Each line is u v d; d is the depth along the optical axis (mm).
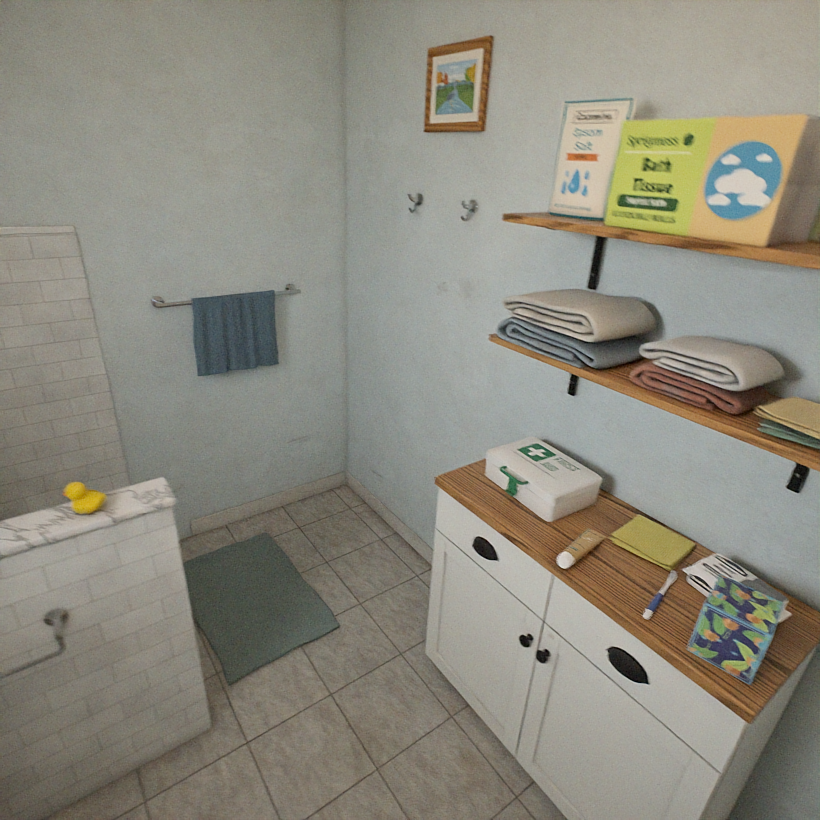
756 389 1080
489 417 1930
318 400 2746
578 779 1390
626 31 1239
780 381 1134
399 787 1595
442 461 2235
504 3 1495
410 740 1726
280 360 2532
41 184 1768
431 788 1596
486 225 1736
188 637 1544
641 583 1221
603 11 1272
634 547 1319
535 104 1484
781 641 1085
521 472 1467
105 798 1535
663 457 1397
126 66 1785
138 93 1831
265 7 1959
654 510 1454
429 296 2064
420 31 1791
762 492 1213
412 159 1970
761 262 1115
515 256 1663
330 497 2943
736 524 1278
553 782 1480
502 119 1589
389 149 2070
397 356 2344
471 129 1675
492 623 1554
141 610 1419
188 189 2031
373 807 1543
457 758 1680
